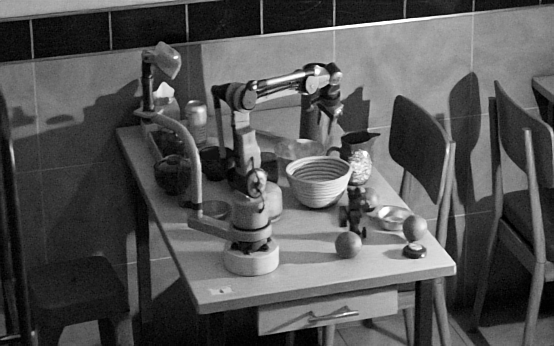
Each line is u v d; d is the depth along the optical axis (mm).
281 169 4438
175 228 4076
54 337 4385
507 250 5331
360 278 3797
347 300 3819
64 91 4680
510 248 4950
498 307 5355
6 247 3756
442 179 4451
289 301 3771
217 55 4789
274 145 4609
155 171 4248
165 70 3873
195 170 3851
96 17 4637
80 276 4530
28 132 4687
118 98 4738
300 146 4460
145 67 3902
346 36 4899
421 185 5149
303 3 4820
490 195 5241
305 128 4484
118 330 4459
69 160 4754
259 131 4716
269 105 4895
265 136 4677
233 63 4814
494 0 5014
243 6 4764
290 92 3790
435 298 4616
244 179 3763
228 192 4290
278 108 4899
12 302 3659
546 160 4601
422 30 4971
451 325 5240
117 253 4899
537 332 5187
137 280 4950
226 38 4779
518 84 5138
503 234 4999
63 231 4821
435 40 4996
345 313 3781
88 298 4401
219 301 3700
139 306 4894
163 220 4124
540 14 5080
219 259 3901
